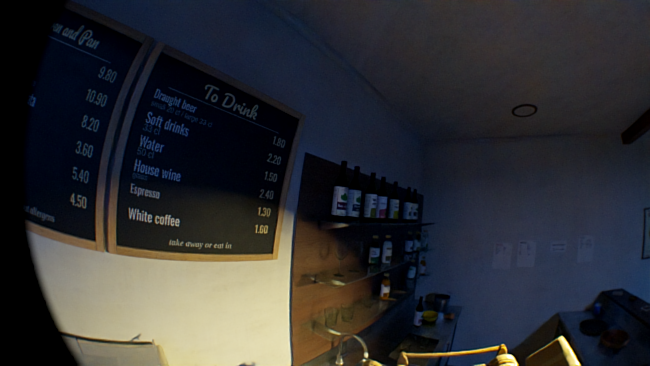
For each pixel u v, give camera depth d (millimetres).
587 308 1279
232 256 668
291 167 910
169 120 456
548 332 1447
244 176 725
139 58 310
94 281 176
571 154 1799
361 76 1441
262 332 733
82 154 189
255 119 744
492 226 2140
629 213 1251
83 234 177
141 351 204
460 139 2493
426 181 2660
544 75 1089
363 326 1407
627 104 952
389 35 1051
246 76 759
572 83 1053
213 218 616
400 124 2113
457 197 2420
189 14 471
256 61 793
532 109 1531
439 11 837
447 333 1478
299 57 1013
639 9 271
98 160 245
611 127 1371
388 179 1860
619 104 1008
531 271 1787
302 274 976
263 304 775
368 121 1604
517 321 1691
